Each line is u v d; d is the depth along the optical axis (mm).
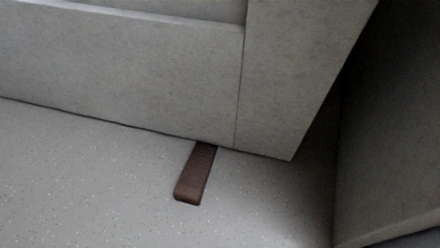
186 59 270
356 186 298
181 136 421
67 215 345
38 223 338
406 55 273
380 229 222
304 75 244
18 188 371
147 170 392
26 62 362
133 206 353
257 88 277
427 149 191
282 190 370
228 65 261
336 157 408
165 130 419
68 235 328
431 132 193
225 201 359
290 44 220
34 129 445
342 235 296
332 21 193
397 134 241
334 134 439
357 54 471
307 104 276
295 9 193
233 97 301
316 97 264
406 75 259
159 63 287
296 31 208
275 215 345
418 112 218
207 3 223
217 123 358
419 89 227
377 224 229
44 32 296
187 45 254
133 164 399
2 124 453
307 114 290
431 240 188
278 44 223
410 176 202
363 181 284
